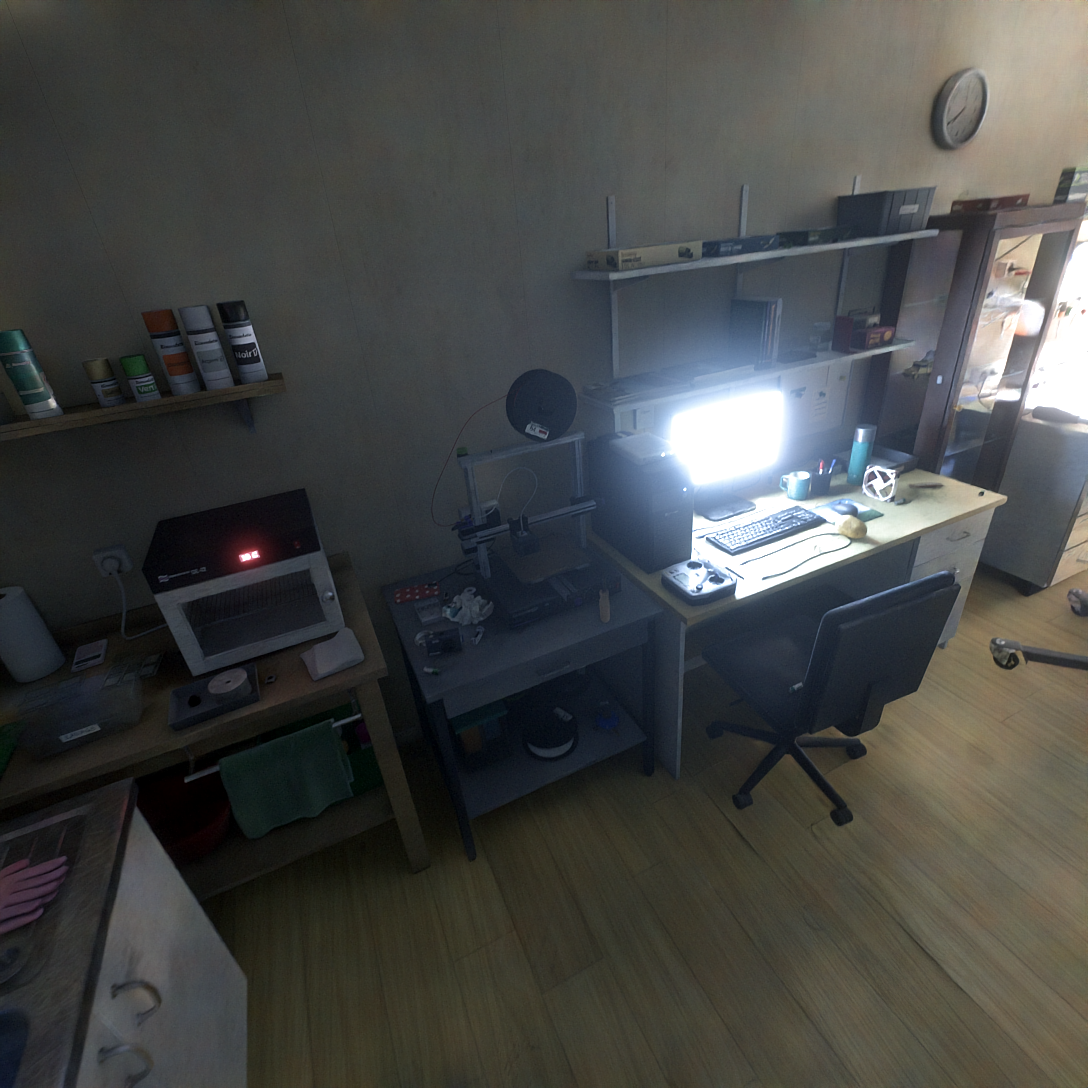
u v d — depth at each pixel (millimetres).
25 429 1272
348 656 1439
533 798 2057
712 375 1959
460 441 1919
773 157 1982
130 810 1122
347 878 1856
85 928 905
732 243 1820
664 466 1763
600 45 1622
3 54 1175
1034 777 1955
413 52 1453
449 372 1812
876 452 2591
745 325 2069
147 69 1269
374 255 1596
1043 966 1482
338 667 1428
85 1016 816
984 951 1522
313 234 1518
